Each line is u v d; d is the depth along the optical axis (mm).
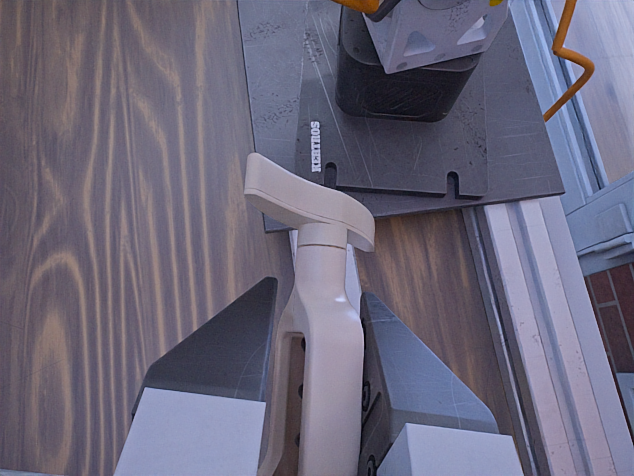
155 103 366
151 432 80
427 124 312
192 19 389
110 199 343
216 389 99
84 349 315
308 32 326
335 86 314
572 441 285
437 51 246
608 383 331
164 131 360
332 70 319
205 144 359
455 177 309
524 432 301
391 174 301
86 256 331
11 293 322
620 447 320
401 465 91
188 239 339
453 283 341
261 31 335
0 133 352
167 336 320
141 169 351
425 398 110
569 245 357
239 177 354
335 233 142
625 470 316
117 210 342
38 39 376
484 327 334
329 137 305
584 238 1134
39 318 318
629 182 967
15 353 312
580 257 1184
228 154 358
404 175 301
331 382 122
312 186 138
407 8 206
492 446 92
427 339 329
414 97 285
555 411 282
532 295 307
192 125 363
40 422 301
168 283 330
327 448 118
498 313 320
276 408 145
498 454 91
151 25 385
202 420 83
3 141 351
